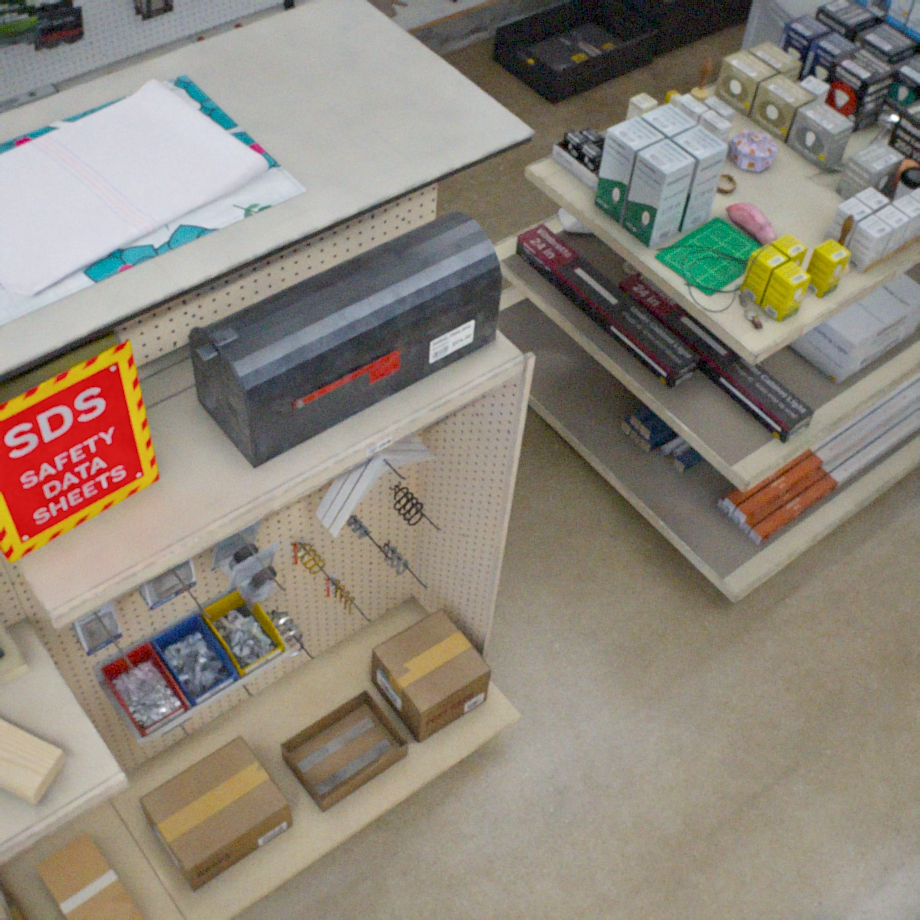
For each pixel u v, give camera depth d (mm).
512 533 3331
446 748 2788
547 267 3220
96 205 1560
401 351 1904
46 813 1860
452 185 4265
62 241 1513
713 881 2742
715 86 3282
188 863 2449
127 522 1786
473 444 2370
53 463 1651
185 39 4292
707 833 2815
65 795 1881
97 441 1684
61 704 1980
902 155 3051
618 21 4880
